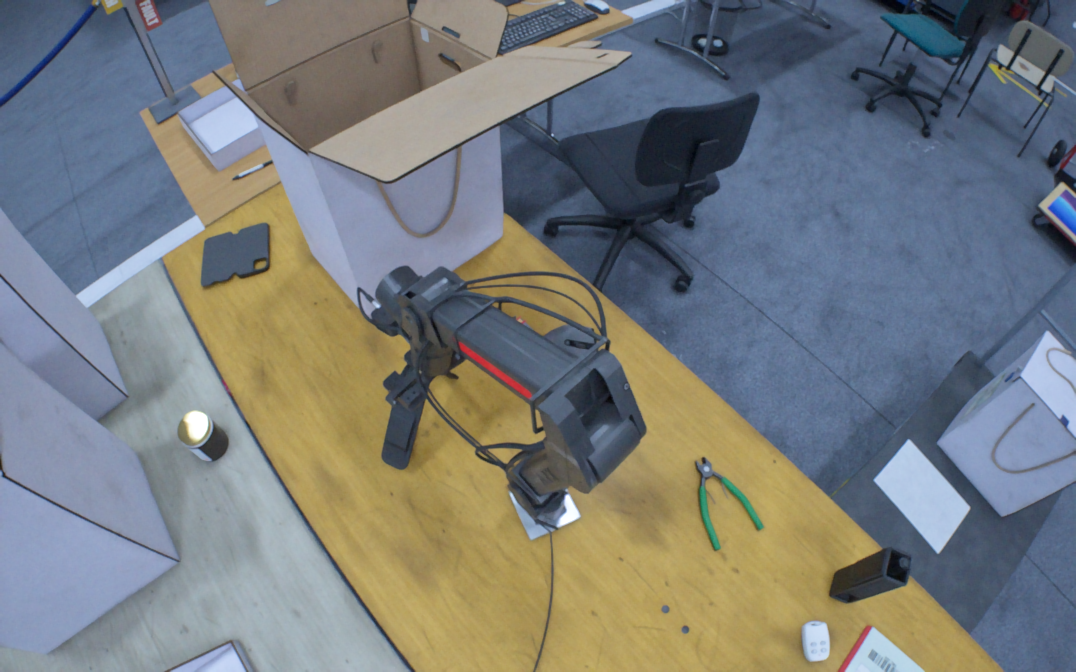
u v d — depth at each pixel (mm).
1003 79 3201
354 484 902
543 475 666
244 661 729
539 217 2270
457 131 604
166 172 2537
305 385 1003
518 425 958
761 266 2128
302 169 798
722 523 858
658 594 802
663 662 747
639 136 1876
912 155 2568
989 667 687
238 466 917
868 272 2117
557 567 829
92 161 2654
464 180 981
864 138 2623
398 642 768
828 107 2766
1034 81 2369
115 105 2972
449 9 873
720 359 1903
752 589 798
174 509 871
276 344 1052
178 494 886
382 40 934
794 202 2331
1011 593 1394
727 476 900
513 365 526
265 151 1434
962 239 2238
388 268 997
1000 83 3157
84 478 661
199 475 906
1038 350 1181
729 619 776
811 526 847
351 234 878
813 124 2667
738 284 2079
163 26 3586
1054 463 1116
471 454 931
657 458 921
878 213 2310
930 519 1369
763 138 2580
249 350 1045
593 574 822
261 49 794
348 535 856
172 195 2434
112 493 724
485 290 1112
